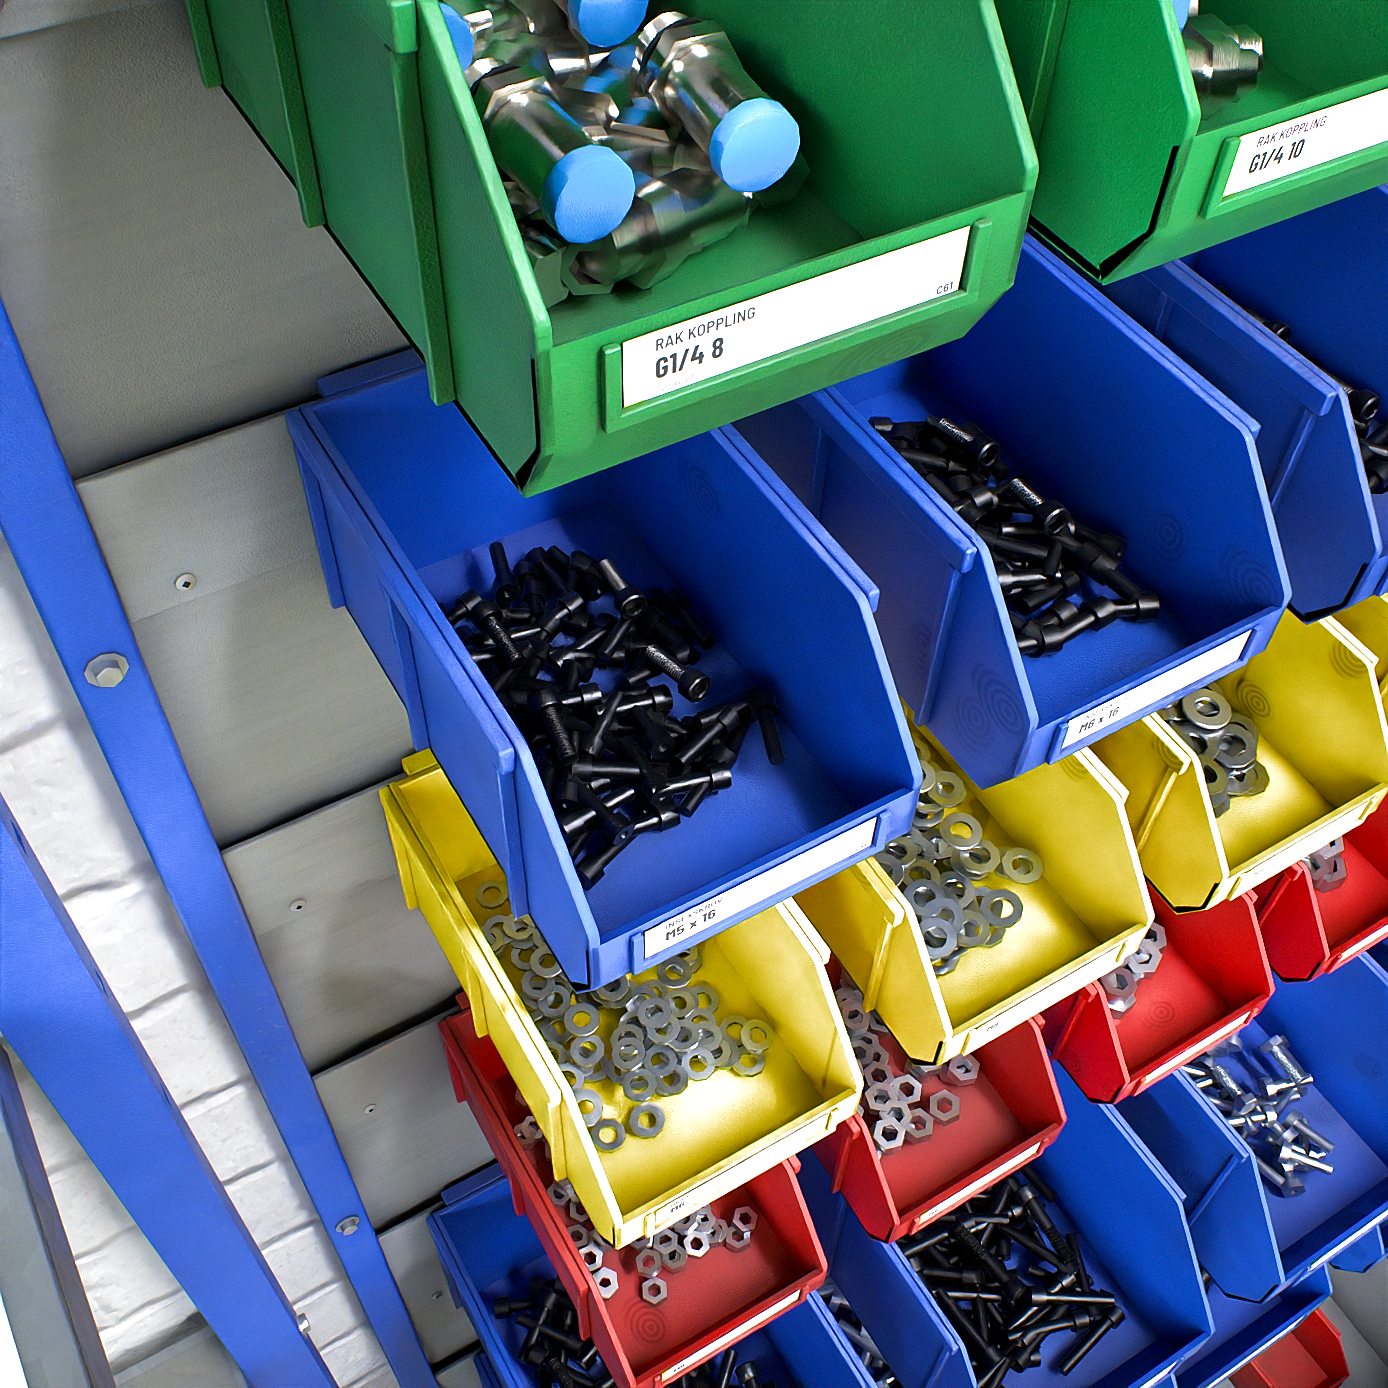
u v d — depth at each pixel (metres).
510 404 0.233
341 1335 0.829
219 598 0.432
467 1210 0.759
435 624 0.343
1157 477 0.432
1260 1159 0.893
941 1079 0.692
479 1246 0.800
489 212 0.208
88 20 0.310
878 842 0.371
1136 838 0.570
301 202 0.284
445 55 0.203
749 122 0.253
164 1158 0.543
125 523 0.388
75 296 0.349
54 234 0.337
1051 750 0.390
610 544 0.460
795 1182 0.594
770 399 0.258
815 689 0.392
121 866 0.492
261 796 0.497
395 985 0.613
